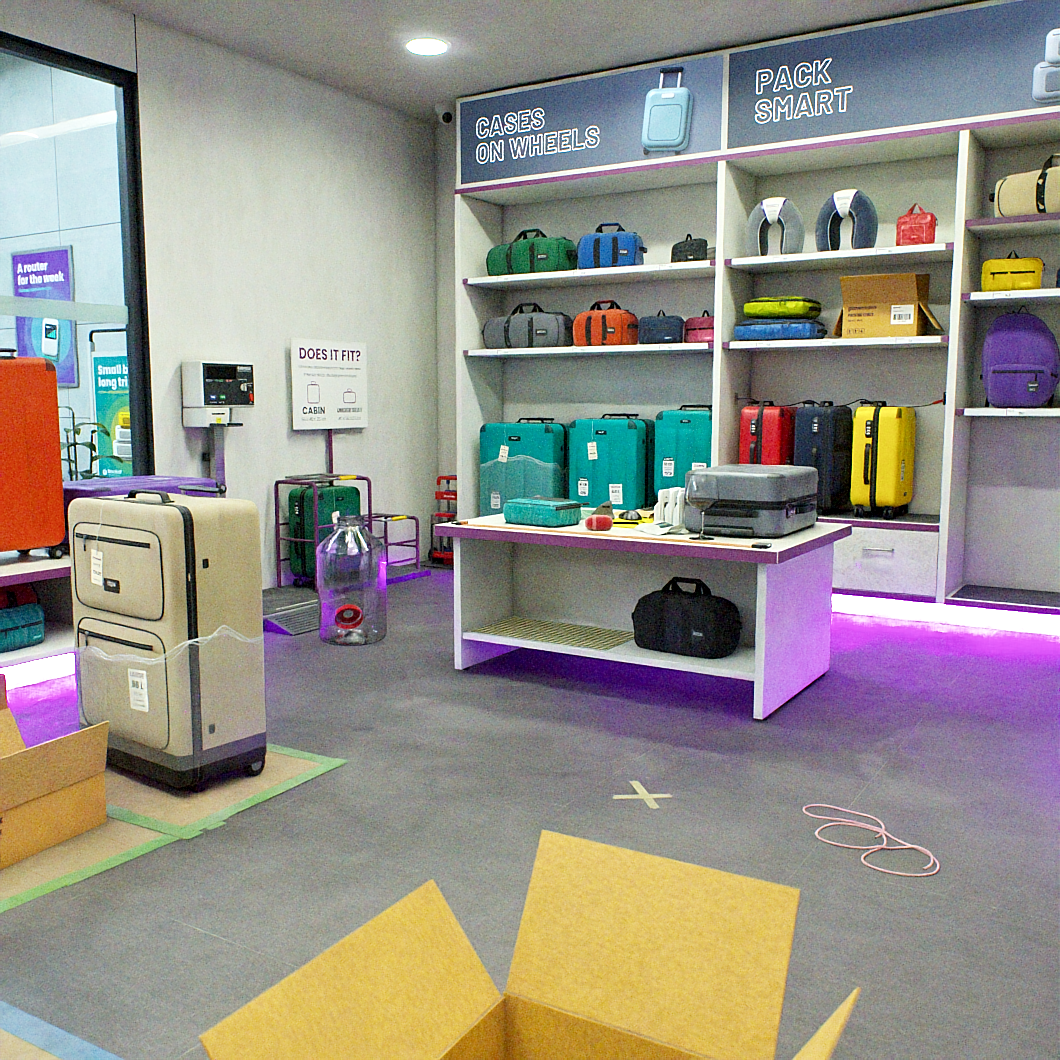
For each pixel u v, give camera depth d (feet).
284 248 17.995
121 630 8.983
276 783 9.210
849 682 12.528
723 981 3.841
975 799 8.858
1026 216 14.518
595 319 18.537
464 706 11.544
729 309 17.202
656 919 4.031
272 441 18.064
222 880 7.362
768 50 16.135
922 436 16.874
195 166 16.293
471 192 19.189
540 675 12.844
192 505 8.735
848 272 17.208
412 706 11.544
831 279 17.365
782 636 11.321
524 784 9.202
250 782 9.234
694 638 11.563
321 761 9.765
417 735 10.546
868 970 6.202
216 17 15.316
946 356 16.553
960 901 7.056
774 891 3.878
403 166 20.514
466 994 4.057
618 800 8.835
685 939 3.956
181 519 8.532
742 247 17.503
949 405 15.252
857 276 15.640
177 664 8.624
